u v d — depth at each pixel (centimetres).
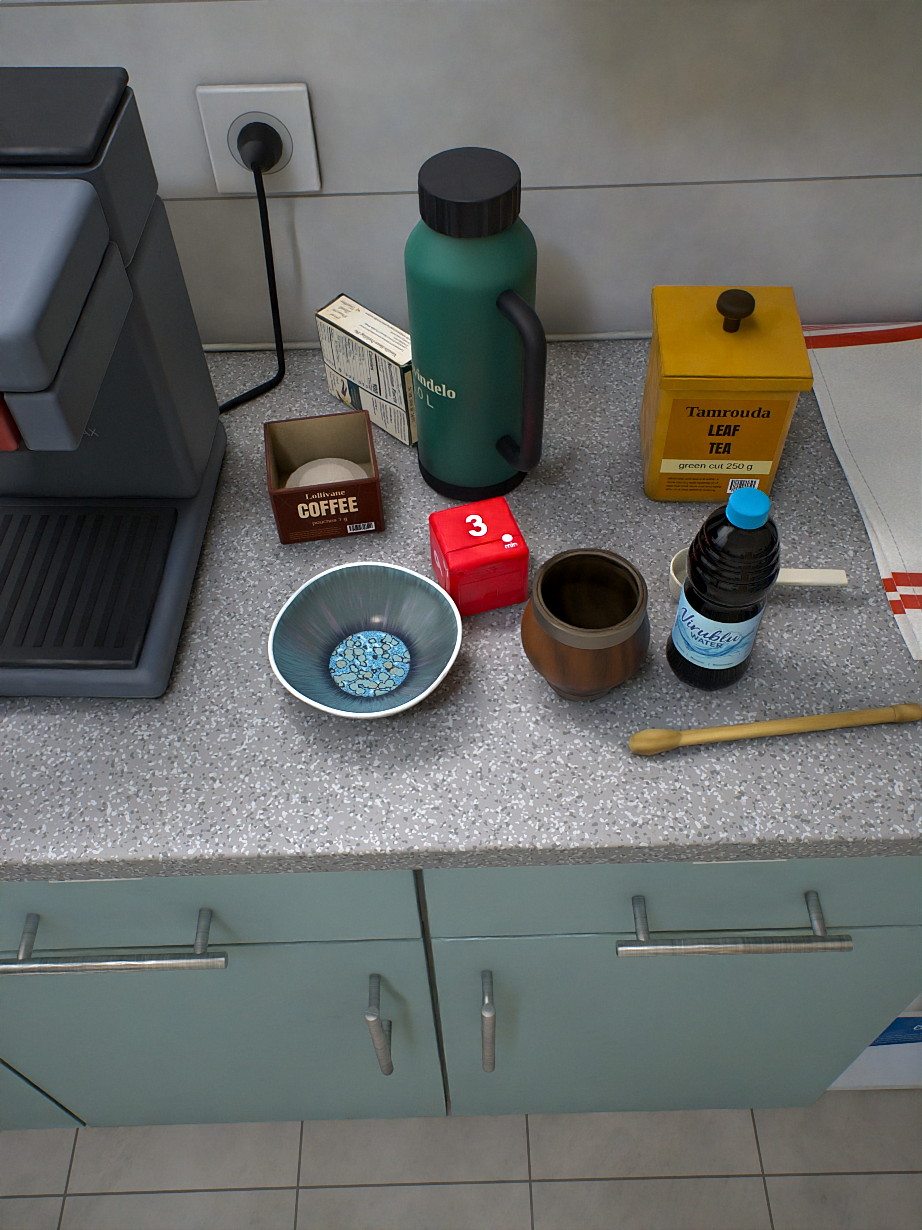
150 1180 137.1
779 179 86.4
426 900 77.9
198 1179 137.0
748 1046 109.5
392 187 86.2
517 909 79.6
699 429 78.6
